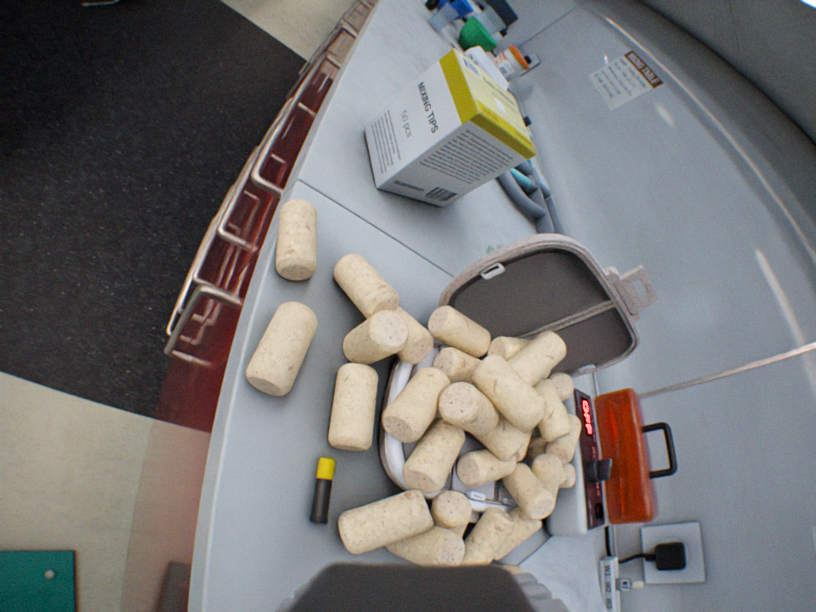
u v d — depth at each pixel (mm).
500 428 209
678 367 460
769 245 402
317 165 238
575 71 861
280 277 188
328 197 238
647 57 682
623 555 409
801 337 339
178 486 242
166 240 909
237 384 151
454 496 183
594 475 286
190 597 115
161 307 850
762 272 402
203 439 215
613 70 753
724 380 403
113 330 732
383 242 265
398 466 179
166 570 207
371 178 281
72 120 728
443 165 267
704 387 421
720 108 512
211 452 147
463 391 175
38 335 582
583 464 294
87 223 732
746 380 380
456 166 272
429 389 184
